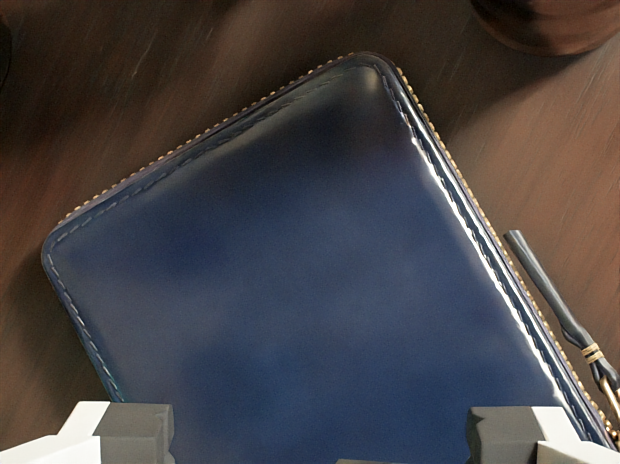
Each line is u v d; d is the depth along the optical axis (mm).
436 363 227
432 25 249
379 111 232
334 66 238
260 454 233
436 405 227
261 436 233
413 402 228
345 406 230
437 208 229
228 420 234
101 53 262
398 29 251
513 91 246
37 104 265
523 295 228
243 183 236
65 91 264
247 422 233
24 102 265
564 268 243
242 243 235
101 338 241
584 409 224
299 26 254
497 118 246
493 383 225
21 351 264
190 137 258
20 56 266
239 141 238
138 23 261
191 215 238
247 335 234
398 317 229
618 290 241
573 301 242
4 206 265
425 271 228
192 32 259
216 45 258
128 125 261
